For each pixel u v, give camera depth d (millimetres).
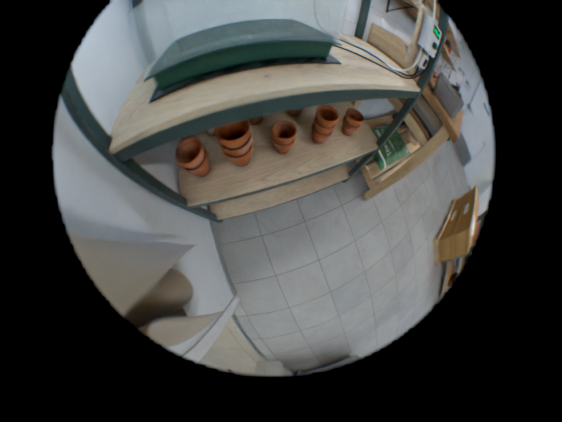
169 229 395
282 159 612
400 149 914
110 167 193
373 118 1331
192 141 496
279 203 893
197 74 232
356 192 1042
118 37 135
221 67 240
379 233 852
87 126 86
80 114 60
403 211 918
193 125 217
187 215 586
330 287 672
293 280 724
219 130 463
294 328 475
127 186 250
